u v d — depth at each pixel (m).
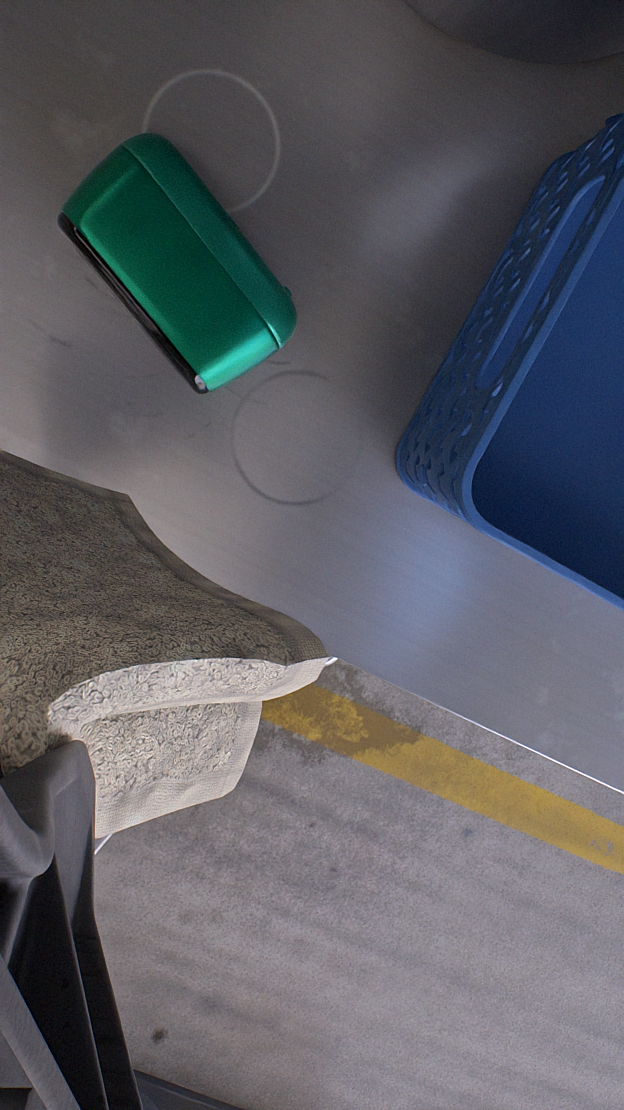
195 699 0.172
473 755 1.488
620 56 0.404
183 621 0.169
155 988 1.453
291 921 1.481
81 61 0.357
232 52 0.369
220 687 0.166
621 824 1.583
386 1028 1.567
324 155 0.385
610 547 0.448
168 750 0.191
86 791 0.142
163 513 0.403
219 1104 1.424
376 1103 1.598
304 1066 1.548
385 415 0.415
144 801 0.189
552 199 0.377
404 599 0.436
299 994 1.514
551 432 0.428
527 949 1.597
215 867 1.430
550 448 0.430
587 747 0.477
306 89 0.378
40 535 0.214
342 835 1.467
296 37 0.373
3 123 0.356
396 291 0.404
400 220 0.398
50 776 0.114
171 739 0.191
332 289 0.398
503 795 1.517
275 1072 1.538
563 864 1.574
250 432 0.404
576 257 0.304
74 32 0.355
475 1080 1.636
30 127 0.359
